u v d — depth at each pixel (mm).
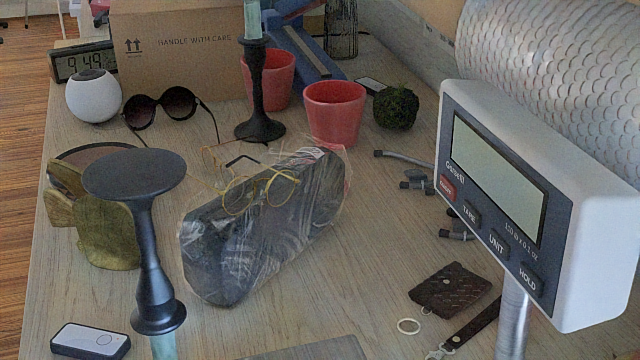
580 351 810
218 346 826
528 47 616
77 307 892
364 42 1732
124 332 850
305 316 868
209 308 885
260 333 844
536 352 809
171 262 969
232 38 1383
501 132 491
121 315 877
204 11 1347
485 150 510
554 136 489
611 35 540
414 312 871
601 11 562
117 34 1336
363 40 1745
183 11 1340
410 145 1256
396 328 847
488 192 516
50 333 852
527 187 463
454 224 1024
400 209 1075
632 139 497
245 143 1275
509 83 645
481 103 528
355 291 908
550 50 589
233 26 1372
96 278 942
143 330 733
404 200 1097
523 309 564
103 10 1895
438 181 602
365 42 1732
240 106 1416
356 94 1258
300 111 1390
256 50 1218
